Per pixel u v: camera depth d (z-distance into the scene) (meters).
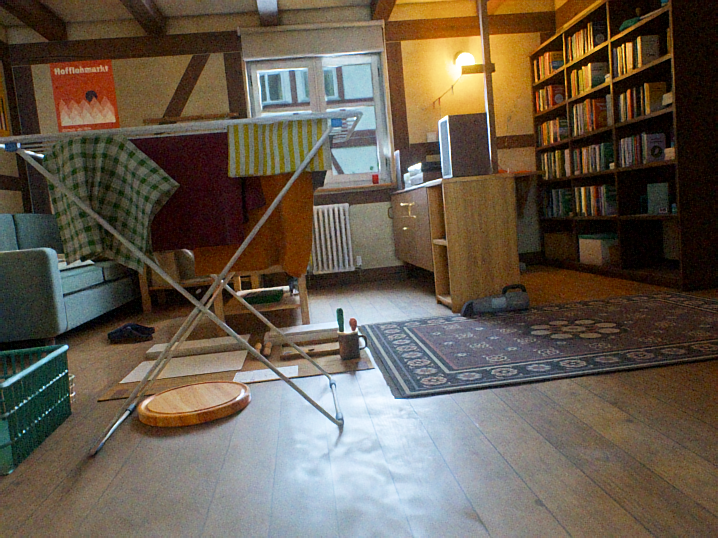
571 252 4.749
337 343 2.800
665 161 3.398
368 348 2.673
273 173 1.631
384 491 1.291
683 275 3.346
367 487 1.317
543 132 5.057
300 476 1.406
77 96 4.828
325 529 1.156
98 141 1.587
